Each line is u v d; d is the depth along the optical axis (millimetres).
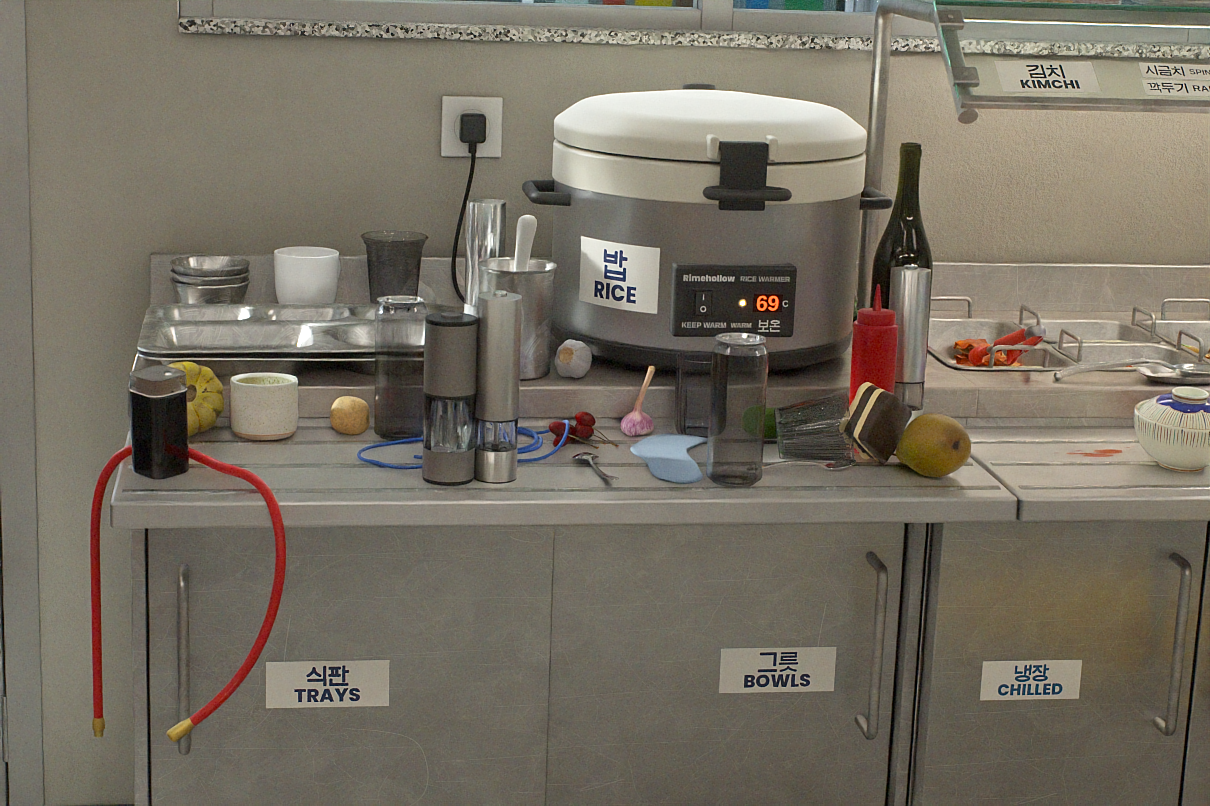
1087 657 2933
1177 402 2673
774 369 2840
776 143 2733
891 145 3325
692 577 2913
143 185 3180
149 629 2799
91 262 3195
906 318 2752
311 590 2817
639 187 2774
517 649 2876
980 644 2906
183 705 2779
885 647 2976
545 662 2886
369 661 2851
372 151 3215
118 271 3204
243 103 3173
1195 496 2585
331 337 2822
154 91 3151
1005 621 2904
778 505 2511
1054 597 2905
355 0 3217
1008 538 2876
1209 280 3419
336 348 2753
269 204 3212
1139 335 3250
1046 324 3307
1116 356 3150
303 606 2821
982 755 2945
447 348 2470
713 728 2968
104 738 3369
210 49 3148
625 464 2620
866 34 3325
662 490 2521
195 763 2850
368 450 2648
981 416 2874
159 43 3136
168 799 2856
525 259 2756
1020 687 2929
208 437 2680
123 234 3192
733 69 3263
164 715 2829
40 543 3282
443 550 2830
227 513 2420
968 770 2948
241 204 3206
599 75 3237
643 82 3249
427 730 2885
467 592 2848
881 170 3255
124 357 3235
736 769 2987
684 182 2753
